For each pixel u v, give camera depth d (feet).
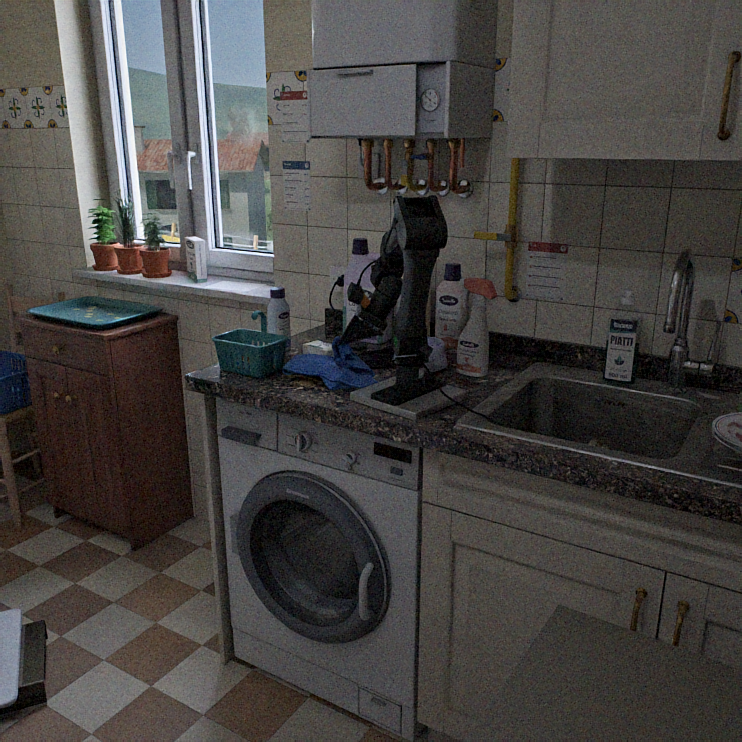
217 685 6.599
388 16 5.379
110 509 8.688
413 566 5.384
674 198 5.443
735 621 4.108
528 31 4.653
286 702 6.398
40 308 8.716
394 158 6.605
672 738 2.270
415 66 5.377
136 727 6.132
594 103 4.567
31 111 9.156
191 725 6.158
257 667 6.821
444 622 5.255
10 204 9.905
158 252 8.581
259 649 6.646
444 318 6.365
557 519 4.555
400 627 5.616
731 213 5.266
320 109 5.909
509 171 6.064
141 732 6.080
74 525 9.330
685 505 3.954
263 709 6.321
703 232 5.398
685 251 4.818
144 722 6.184
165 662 6.890
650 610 4.368
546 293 6.168
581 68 4.545
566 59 4.580
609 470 4.167
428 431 4.734
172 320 8.607
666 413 5.357
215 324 8.394
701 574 4.142
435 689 5.475
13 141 9.509
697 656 2.627
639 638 2.722
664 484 3.997
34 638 6.856
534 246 6.116
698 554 4.146
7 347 10.409
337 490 5.634
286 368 5.738
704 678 2.520
